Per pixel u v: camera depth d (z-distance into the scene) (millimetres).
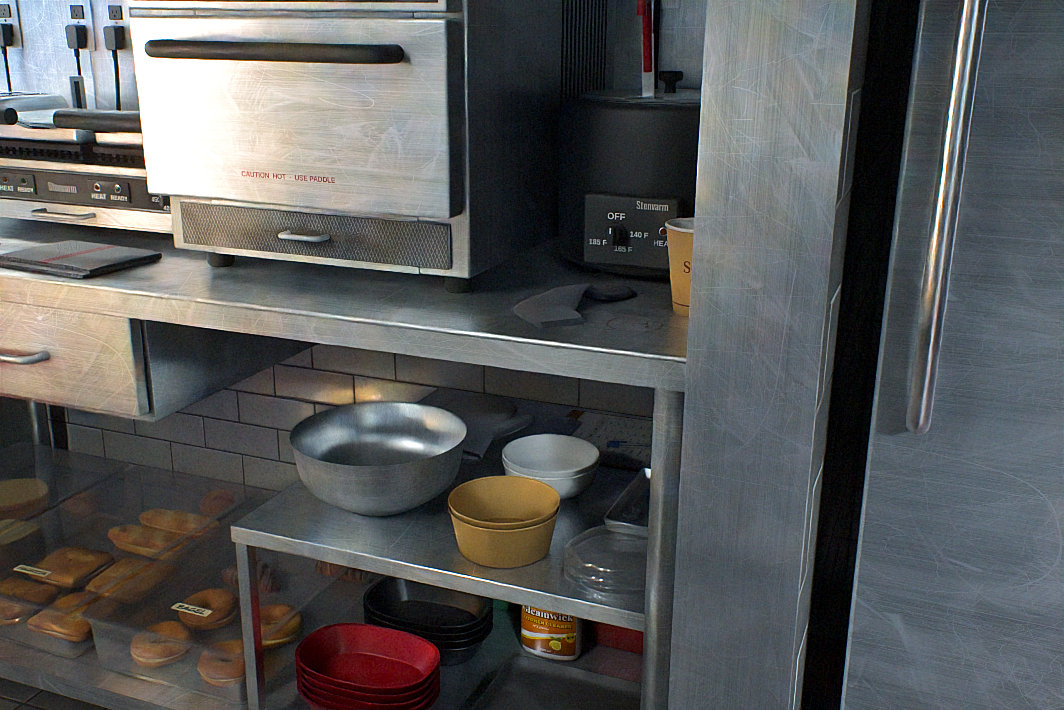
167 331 1481
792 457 1027
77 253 1527
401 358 2162
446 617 1821
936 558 1087
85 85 2269
